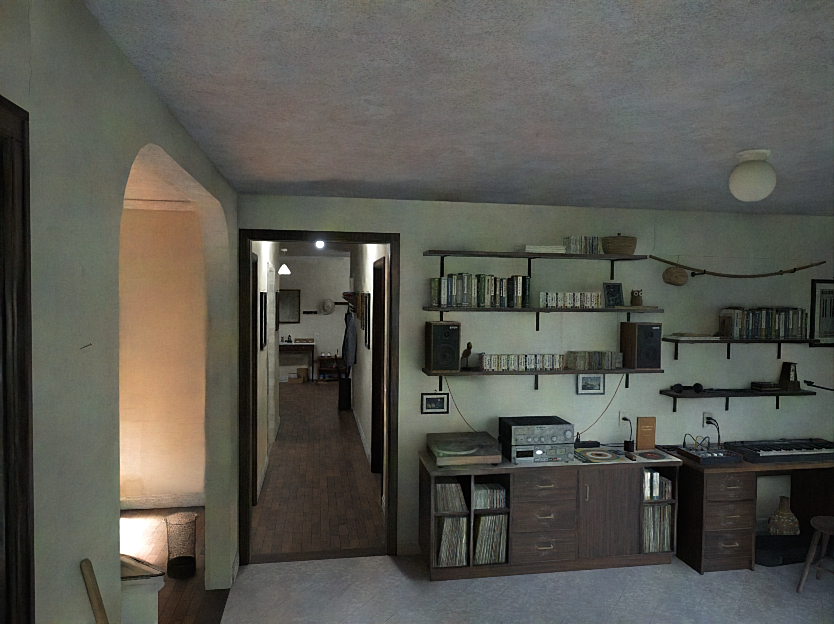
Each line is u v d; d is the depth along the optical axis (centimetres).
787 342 438.4
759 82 177.8
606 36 147.4
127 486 498.7
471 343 402.6
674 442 452.1
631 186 349.6
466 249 418.4
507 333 425.9
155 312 497.4
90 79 137.6
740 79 175.6
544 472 385.8
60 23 121.4
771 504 468.8
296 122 225.3
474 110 208.1
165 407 501.6
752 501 397.2
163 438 502.2
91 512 139.6
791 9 132.5
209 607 345.6
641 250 441.5
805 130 228.3
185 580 377.5
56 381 120.4
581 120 218.6
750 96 190.3
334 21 140.9
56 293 120.2
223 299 361.1
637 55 158.9
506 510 382.8
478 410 424.3
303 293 1243.5
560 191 369.2
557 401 434.5
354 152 272.6
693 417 454.1
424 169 308.2
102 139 145.4
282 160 290.9
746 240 456.3
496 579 383.4
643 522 401.9
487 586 374.1
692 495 402.0
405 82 181.2
